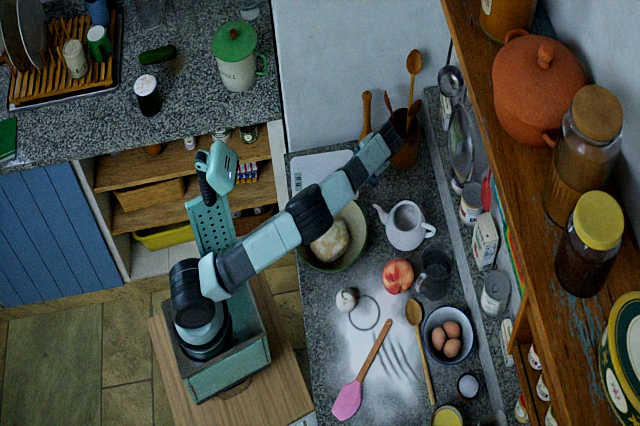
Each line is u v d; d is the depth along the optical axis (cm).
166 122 238.6
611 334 95.1
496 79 117.6
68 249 269.6
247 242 169.7
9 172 229.4
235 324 187.3
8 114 239.5
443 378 193.4
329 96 221.6
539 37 121.0
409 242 209.6
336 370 194.2
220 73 243.2
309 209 168.0
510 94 115.0
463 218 199.6
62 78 243.0
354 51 211.1
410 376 193.6
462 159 195.3
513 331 151.8
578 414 95.9
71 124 237.5
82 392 280.1
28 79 247.9
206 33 260.9
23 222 252.7
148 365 287.7
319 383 192.1
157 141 236.8
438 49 218.5
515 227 111.9
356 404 187.9
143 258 301.4
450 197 210.7
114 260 284.6
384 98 214.5
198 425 196.5
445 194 217.1
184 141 262.4
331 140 235.8
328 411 187.9
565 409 96.6
